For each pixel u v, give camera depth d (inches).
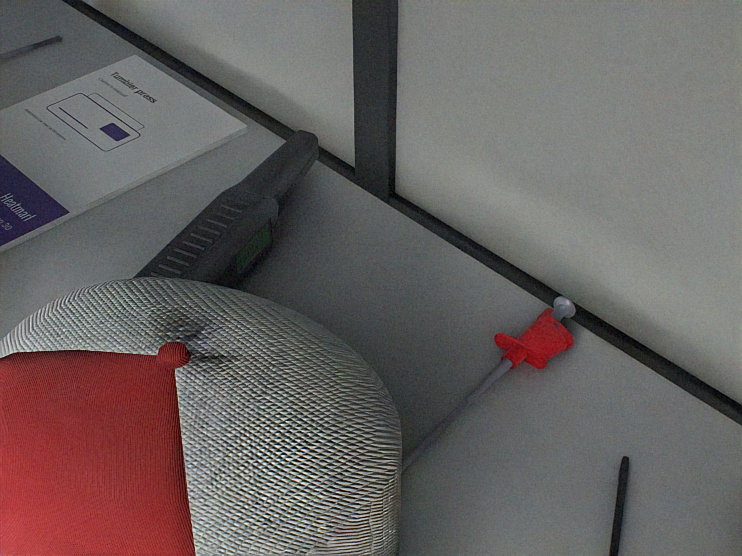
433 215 32.51
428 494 20.67
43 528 14.64
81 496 14.71
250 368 16.62
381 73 30.54
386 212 27.58
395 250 26.39
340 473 15.67
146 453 15.10
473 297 25.05
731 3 21.50
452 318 24.49
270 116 36.93
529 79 26.74
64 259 26.15
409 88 30.48
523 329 24.21
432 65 29.26
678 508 20.40
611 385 22.87
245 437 15.45
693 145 23.89
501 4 26.24
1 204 27.56
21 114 30.88
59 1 36.83
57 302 18.22
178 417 15.57
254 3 34.35
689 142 23.93
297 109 35.41
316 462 15.53
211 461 15.10
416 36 29.18
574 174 27.14
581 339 23.95
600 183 26.60
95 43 34.53
